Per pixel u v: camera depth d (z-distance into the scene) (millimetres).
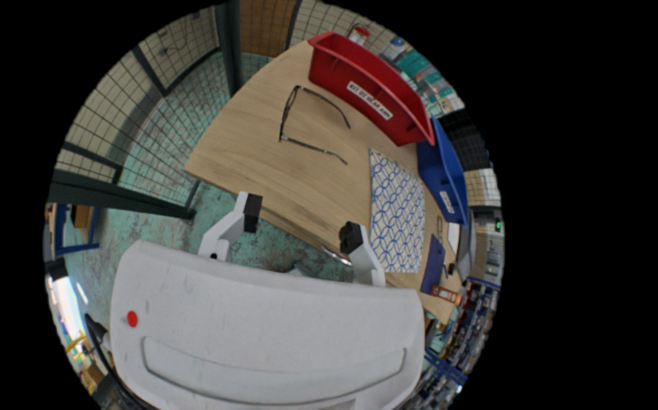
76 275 845
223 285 54
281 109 229
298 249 1176
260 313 53
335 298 60
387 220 264
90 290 933
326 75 182
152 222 1037
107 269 984
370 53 118
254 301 54
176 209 830
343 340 53
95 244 848
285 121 233
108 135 510
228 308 51
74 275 827
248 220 85
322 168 246
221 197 1090
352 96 206
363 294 64
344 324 56
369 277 81
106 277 985
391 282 282
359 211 259
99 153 510
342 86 193
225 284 54
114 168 797
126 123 654
